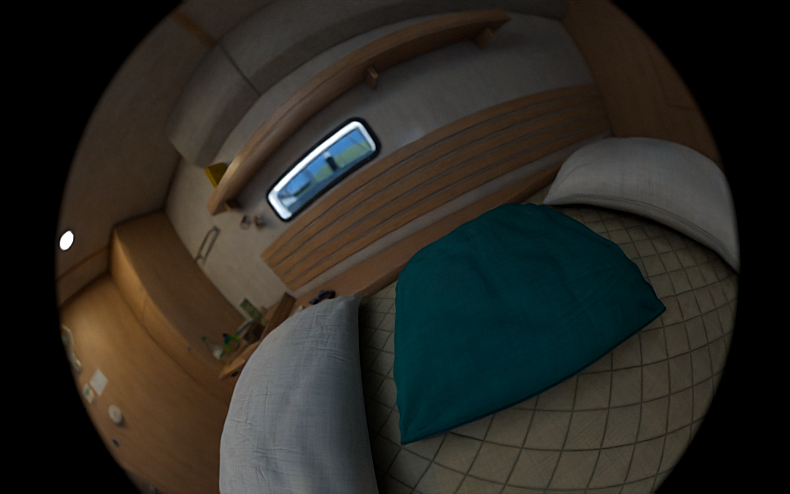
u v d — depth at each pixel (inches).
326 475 4.65
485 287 7.82
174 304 24.19
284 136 21.66
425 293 9.72
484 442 5.99
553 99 17.17
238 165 19.86
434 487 4.94
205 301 34.19
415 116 22.25
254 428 6.05
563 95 16.11
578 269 5.86
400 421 7.26
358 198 28.65
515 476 3.79
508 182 26.51
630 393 2.85
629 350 4.13
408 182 27.28
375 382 12.32
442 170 26.12
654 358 2.67
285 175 26.35
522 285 6.95
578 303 5.31
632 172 5.64
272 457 4.87
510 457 4.70
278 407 7.34
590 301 4.99
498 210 12.34
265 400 7.65
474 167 25.54
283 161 25.27
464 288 8.36
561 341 5.07
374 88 19.48
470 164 25.35
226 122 18.36
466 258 9.80
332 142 26.69
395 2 8.91
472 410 5.64
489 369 5.94
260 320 30.78
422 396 6.97
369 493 4.46
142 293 16.75
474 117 21.45
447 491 4.55
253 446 5.08
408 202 28.89
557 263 6.72
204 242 30.12
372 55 13.49
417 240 28.61
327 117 22.09
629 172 5.90
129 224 13.97
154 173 15.65
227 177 20.57
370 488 4.76
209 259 35.24
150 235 21.02
